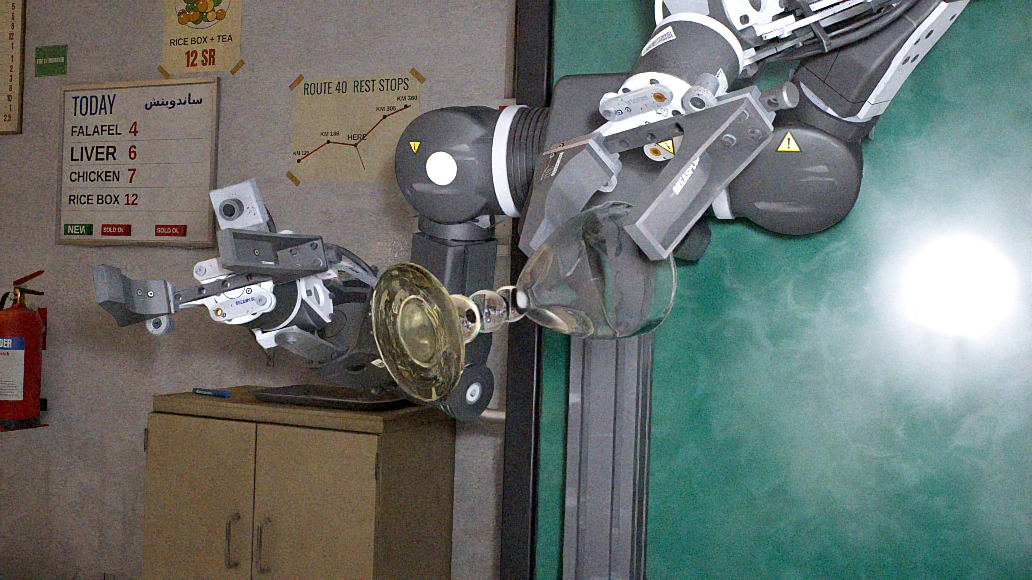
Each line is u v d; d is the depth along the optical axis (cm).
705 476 110.0
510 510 119.0
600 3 115.3
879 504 103.1
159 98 320.7
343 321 90.3
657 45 57.0
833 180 81.0
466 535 278.9
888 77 75.9
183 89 317.1
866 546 103.5
